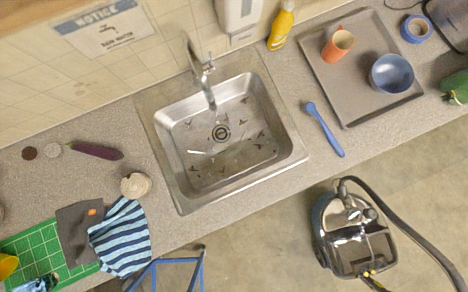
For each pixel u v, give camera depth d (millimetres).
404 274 1570
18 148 800
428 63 837
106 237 709
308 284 1564
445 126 1723
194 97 843
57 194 775
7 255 712
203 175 950
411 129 801
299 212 1636
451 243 1598
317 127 804
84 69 606
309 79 831
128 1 467
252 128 978
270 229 1620
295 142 794
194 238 751
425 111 810
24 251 745
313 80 831
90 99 754
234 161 941
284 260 1588
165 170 783
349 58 838
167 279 1575
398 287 1557
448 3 778
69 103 725
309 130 803
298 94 823
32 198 774
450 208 1633
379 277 1568
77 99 723
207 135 975
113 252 696
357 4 875
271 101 825
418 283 1560
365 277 1315
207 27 660
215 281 1571
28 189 779
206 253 1598
